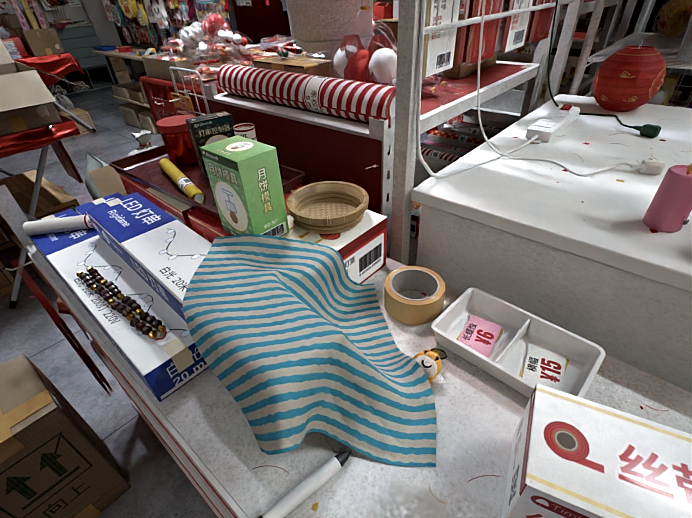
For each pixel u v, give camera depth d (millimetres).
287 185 756
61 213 842
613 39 1794
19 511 857
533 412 362
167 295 545
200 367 544
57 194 2143
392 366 527
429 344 575
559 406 365
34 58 3319
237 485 424
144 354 503
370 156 724
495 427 465
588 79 1716
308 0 933
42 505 895
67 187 2831
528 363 533
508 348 528
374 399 450
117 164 892
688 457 322
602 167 733
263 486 422
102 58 5334
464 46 773
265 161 550
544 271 603
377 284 694
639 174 701
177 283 523
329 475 416
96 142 3672
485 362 514
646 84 930
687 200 512
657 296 511
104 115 4486
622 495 301
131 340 524
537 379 511
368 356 551
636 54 925
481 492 408
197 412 499
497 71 1114
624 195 639
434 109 822
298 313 460
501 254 641
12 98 1358
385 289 615
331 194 713
